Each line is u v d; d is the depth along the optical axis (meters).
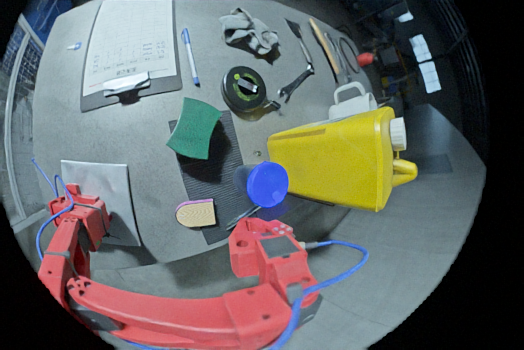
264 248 0.093
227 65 0.333
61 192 0.139
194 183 0.270
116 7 0.214
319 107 0.457
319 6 2.527
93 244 0.090
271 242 0.100
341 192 0.187
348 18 3.622
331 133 0.197
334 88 0.522
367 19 3.312
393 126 0.152
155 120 0.257
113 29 0.216
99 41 0.201
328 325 0.351
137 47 0.244
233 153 0.311
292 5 1.966
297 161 0.267
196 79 0.289
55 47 0.134
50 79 0.137
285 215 1.370
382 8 2.428
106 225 0.145
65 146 0.161
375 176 0.137
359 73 0.712
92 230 0.100
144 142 0.244
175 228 0.243
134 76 0.232
